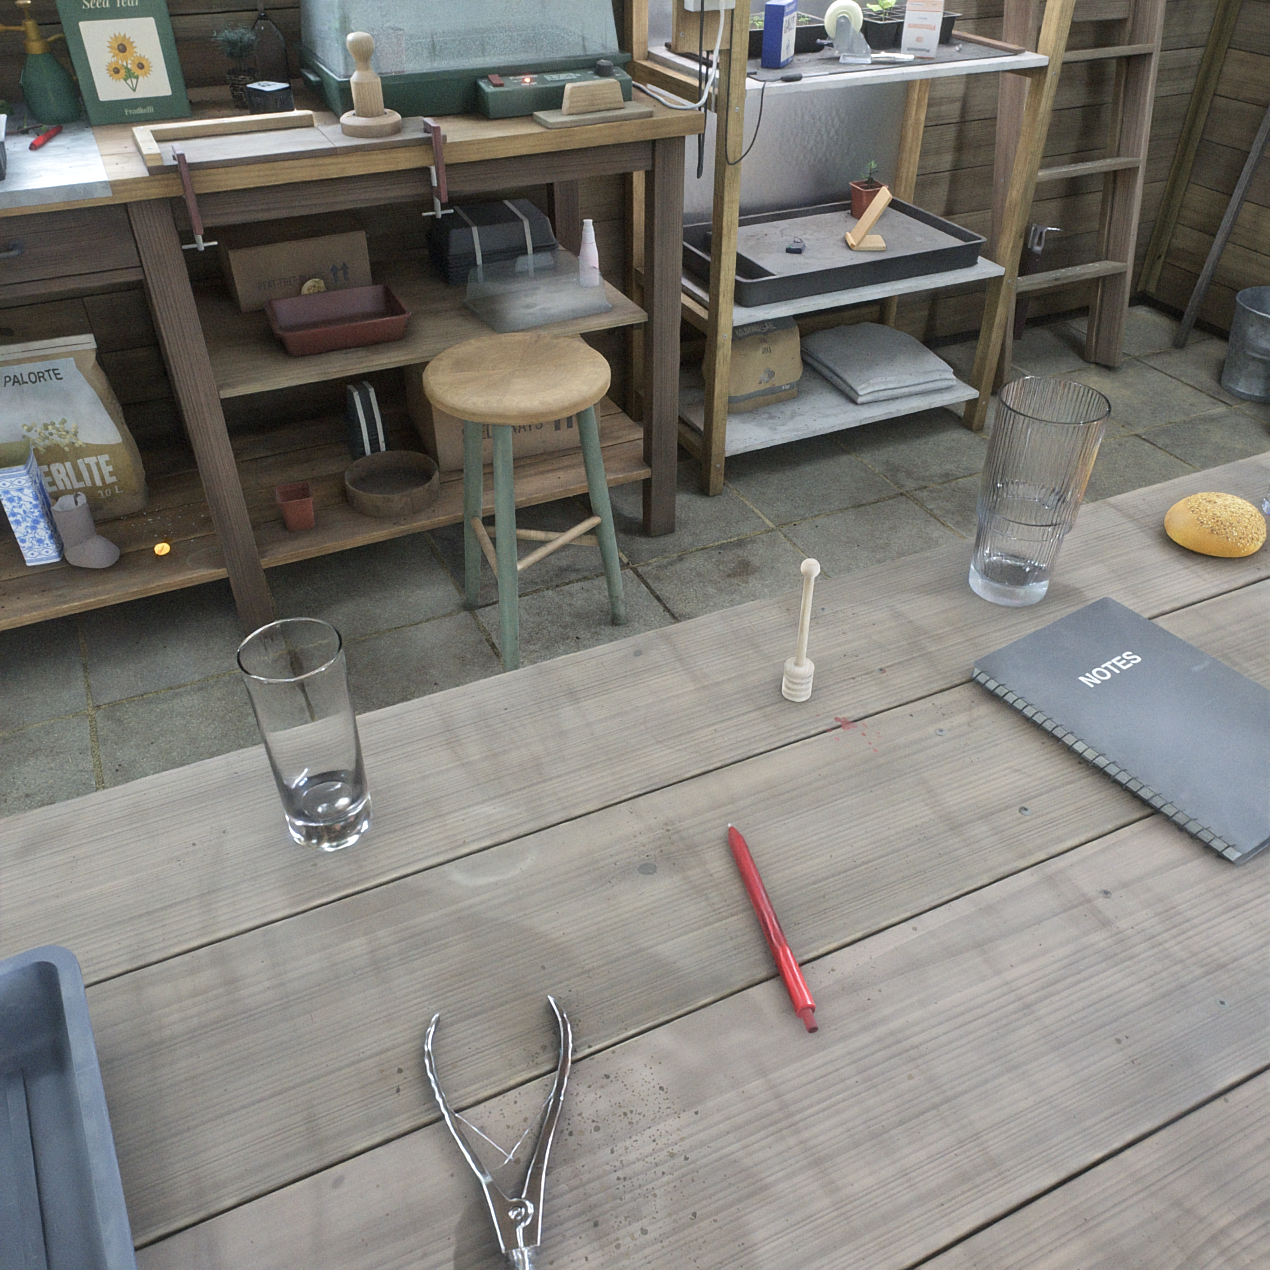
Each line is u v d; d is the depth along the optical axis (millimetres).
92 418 2022
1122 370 3094
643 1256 469
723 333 2299
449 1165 500
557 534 2038
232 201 1669
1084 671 762
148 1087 530
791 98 2562
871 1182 494
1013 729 733
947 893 624
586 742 722
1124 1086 531
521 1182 494
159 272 1671
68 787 1797
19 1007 533
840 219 2667
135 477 2123
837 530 2424
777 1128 514
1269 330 2806
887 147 2748
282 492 2101
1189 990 574
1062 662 770
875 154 2745
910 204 2719
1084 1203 487
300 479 2257
